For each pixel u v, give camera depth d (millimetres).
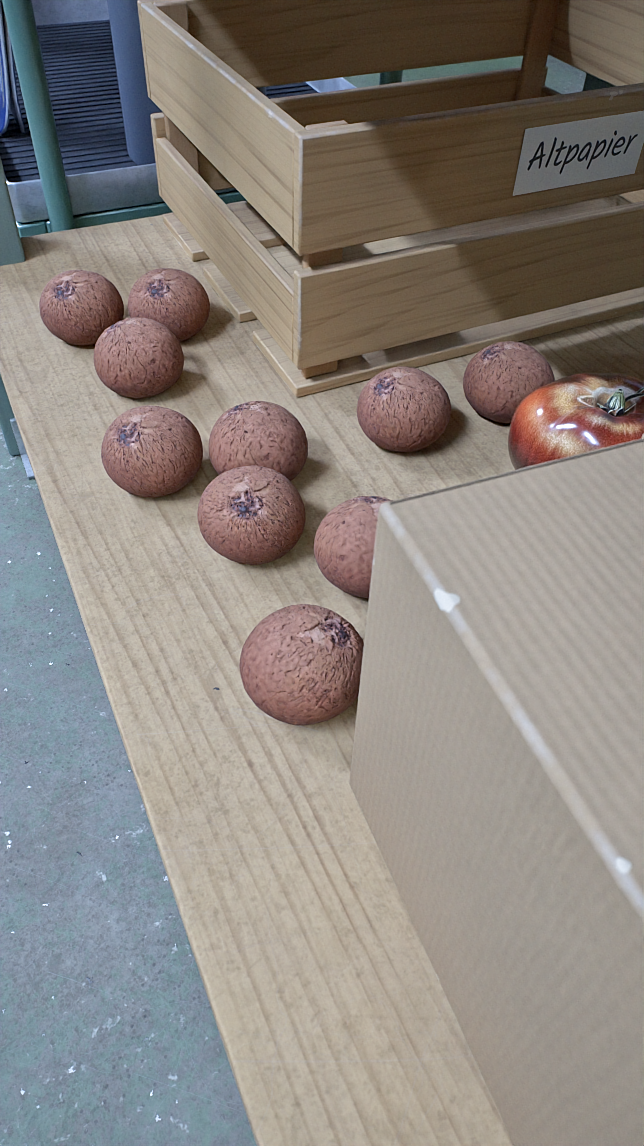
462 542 233
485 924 248
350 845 348
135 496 494
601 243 589
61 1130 436
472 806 234
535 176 524
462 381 587
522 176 519
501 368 526
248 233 571
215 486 440
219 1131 438
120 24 843
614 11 701
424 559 228
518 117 490
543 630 212
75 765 584
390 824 319
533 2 747
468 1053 296
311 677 359
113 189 872
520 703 196
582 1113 216
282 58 687
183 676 405
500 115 484
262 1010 304
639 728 192
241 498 430
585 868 180
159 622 428
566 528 238
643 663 205
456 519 239
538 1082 240
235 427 474
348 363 582
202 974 313
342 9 682
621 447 265
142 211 900
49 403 555
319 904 331
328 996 308
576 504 245
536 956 218
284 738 383
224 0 640
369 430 514
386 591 256
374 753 315
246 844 347
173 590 444
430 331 575
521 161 511
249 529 428
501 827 218
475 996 275
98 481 502
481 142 491
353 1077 290
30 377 575
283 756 376
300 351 537
